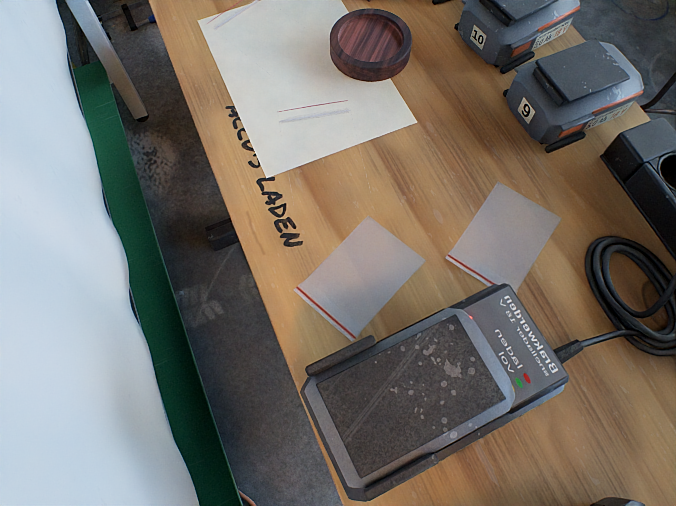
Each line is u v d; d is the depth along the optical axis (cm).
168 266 131.6
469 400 29.6
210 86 53.7
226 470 90.7
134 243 108.7
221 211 137.9
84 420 31.0
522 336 36.6
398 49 53.4
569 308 43.7
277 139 50.8
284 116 51.9
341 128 51.3
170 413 94.7
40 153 41.2
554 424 39.9
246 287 129.1
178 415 94.6
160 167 143.5
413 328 32.1
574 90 45.4
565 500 37.7
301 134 51.0
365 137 50.8
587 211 47.5
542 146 50.4
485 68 54.5
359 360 31.1
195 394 96.1
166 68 158.3
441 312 32.6
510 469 38.6
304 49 55.6
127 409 38.9
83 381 32.9
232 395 118.5
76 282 39.2
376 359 30.6
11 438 22.8
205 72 54.5
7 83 39.9
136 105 143.4
